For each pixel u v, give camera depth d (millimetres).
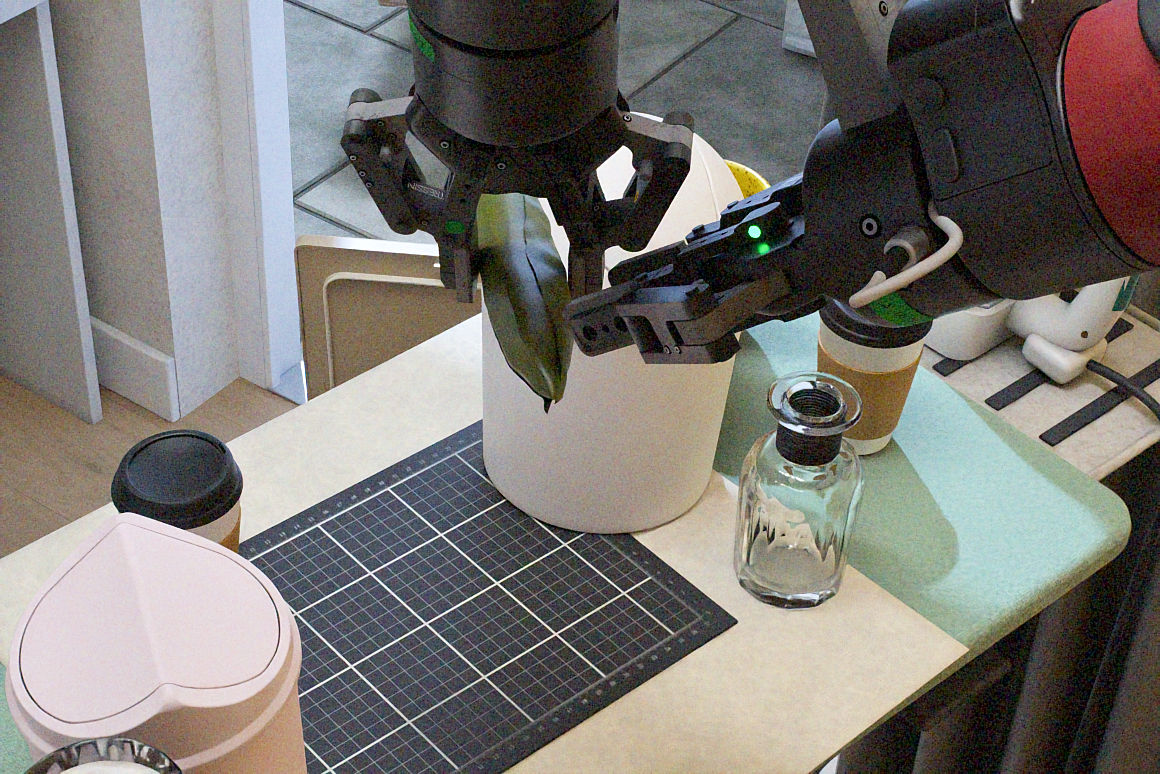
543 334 790
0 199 2466
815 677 1103
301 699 1071
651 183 785
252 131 2428
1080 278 641
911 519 1205
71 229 2425
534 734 1060
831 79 673
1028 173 619
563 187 784
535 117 728
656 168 778
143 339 2584
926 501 1218
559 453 1143
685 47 3420
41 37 2258
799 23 3364
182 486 1038
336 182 3061
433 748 1049
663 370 1103
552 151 768
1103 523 1210
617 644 1112
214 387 2660
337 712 1065
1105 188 605
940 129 635
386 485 1202
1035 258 635
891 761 2035
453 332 1322
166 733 866
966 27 619
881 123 668
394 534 1171
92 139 2431
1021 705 1803
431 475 1211
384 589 1136
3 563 1142
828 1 658
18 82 2323
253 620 921
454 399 1270
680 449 1152
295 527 1171
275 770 929
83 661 894
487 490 1203
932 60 629
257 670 898
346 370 1831
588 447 1134
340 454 1226
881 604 1148
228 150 2472
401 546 1163
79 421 2613
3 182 2444
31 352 2603
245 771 908
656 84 3322
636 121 777
